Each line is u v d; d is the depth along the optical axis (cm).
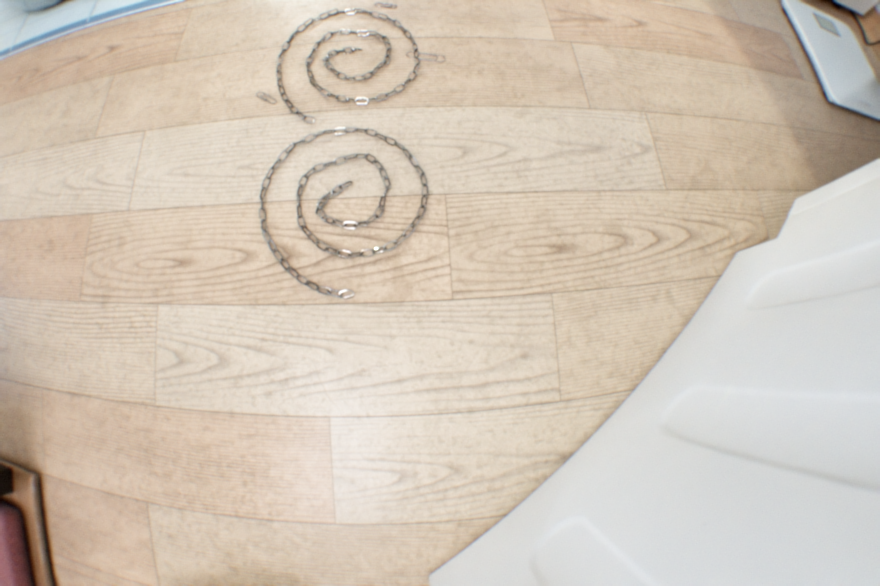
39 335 35.5
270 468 33.1
